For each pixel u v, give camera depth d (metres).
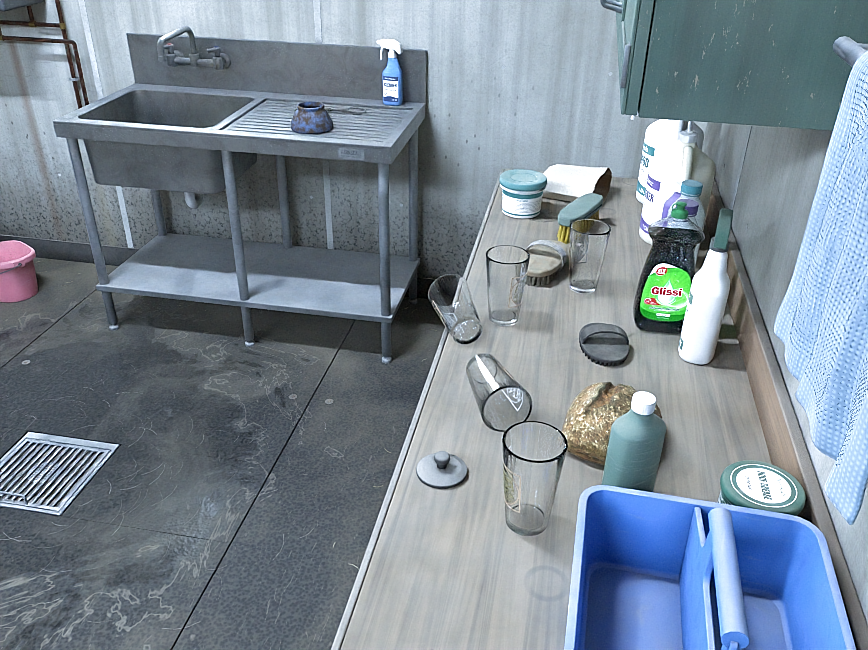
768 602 1.013
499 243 1.970
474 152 3.197
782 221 1.432
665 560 1.042
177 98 3.200
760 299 1.527
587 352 1.507
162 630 2.014
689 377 1.467
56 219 3.746
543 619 0.990
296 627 2.030
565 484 1.207
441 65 3.046
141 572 2.176
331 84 3.143
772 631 0.975
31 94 3.437
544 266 1.771
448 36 2.987
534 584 1.038
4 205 3.761
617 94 2.979
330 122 2.783
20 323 3.319
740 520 0.991
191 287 3.169
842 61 1.074
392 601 1.010
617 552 1.053
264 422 2.766
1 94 3.465
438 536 1.109
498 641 0.961
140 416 2.783
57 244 3.812
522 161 3.179
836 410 0.784
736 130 1.943
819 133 1.271
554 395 1.409
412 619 0.986
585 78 2.971
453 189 3.295
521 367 1.486
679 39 1.098
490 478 1.216
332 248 3.543
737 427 1.338
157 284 3.186
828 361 0.817
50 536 2.285
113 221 3.692
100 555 2.227
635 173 3.118
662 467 1.245
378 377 3.021
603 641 0.958
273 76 3.171
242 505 2.409
